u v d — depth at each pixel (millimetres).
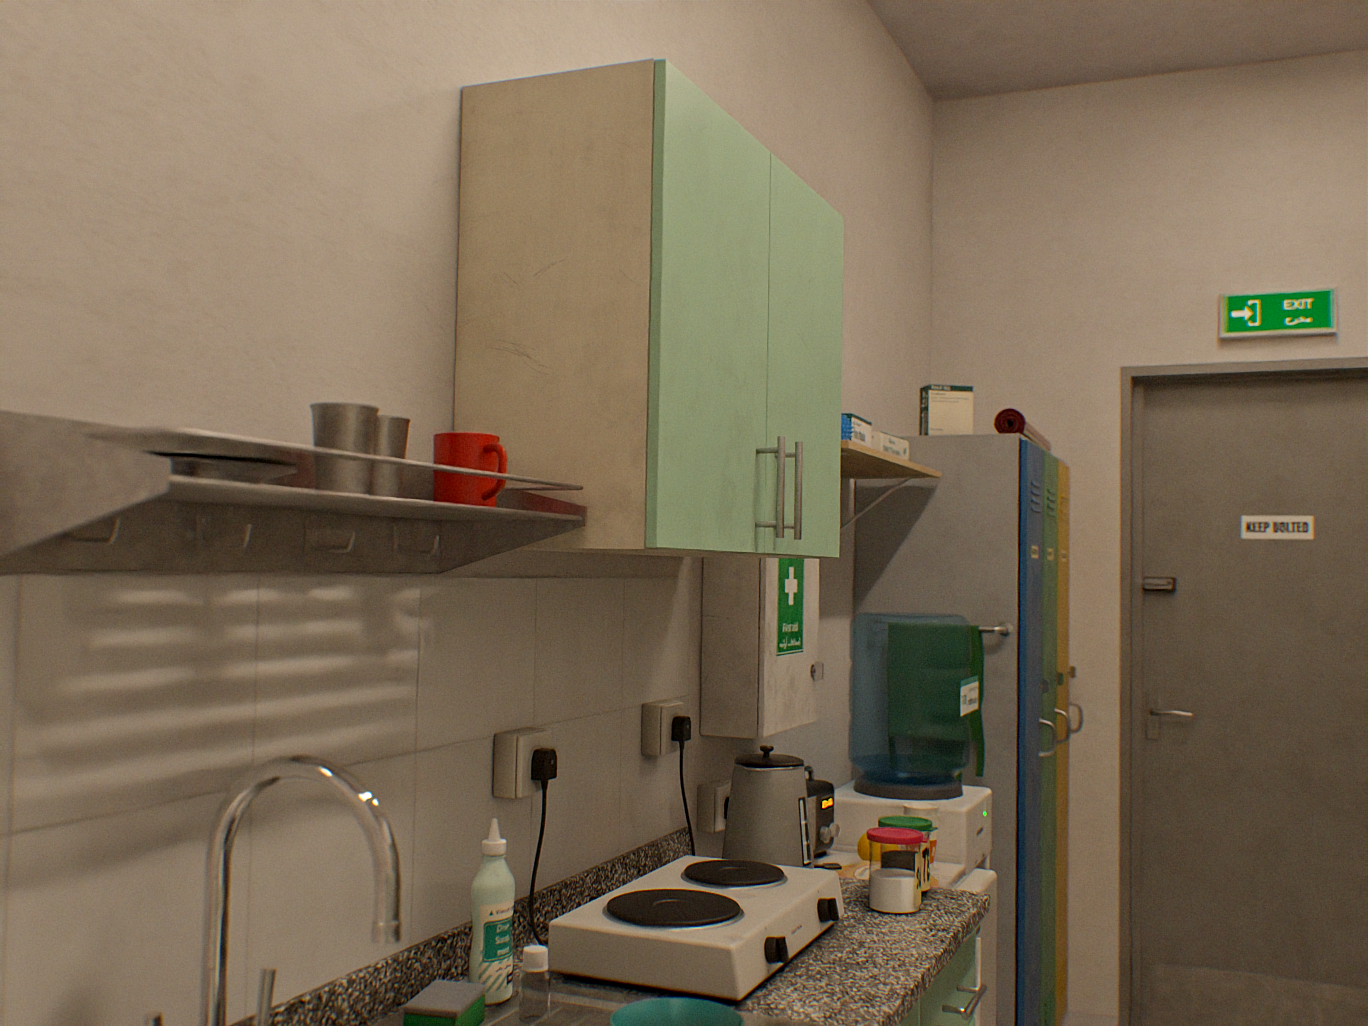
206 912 1230
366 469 1369
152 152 1288
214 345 1364
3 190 1134
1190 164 4141
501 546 1698
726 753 2696
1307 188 4006
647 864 2284
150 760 1274
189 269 1332
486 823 1834
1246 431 4132
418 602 1684
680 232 1715
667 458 1676
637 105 1686
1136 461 4227
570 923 1730
